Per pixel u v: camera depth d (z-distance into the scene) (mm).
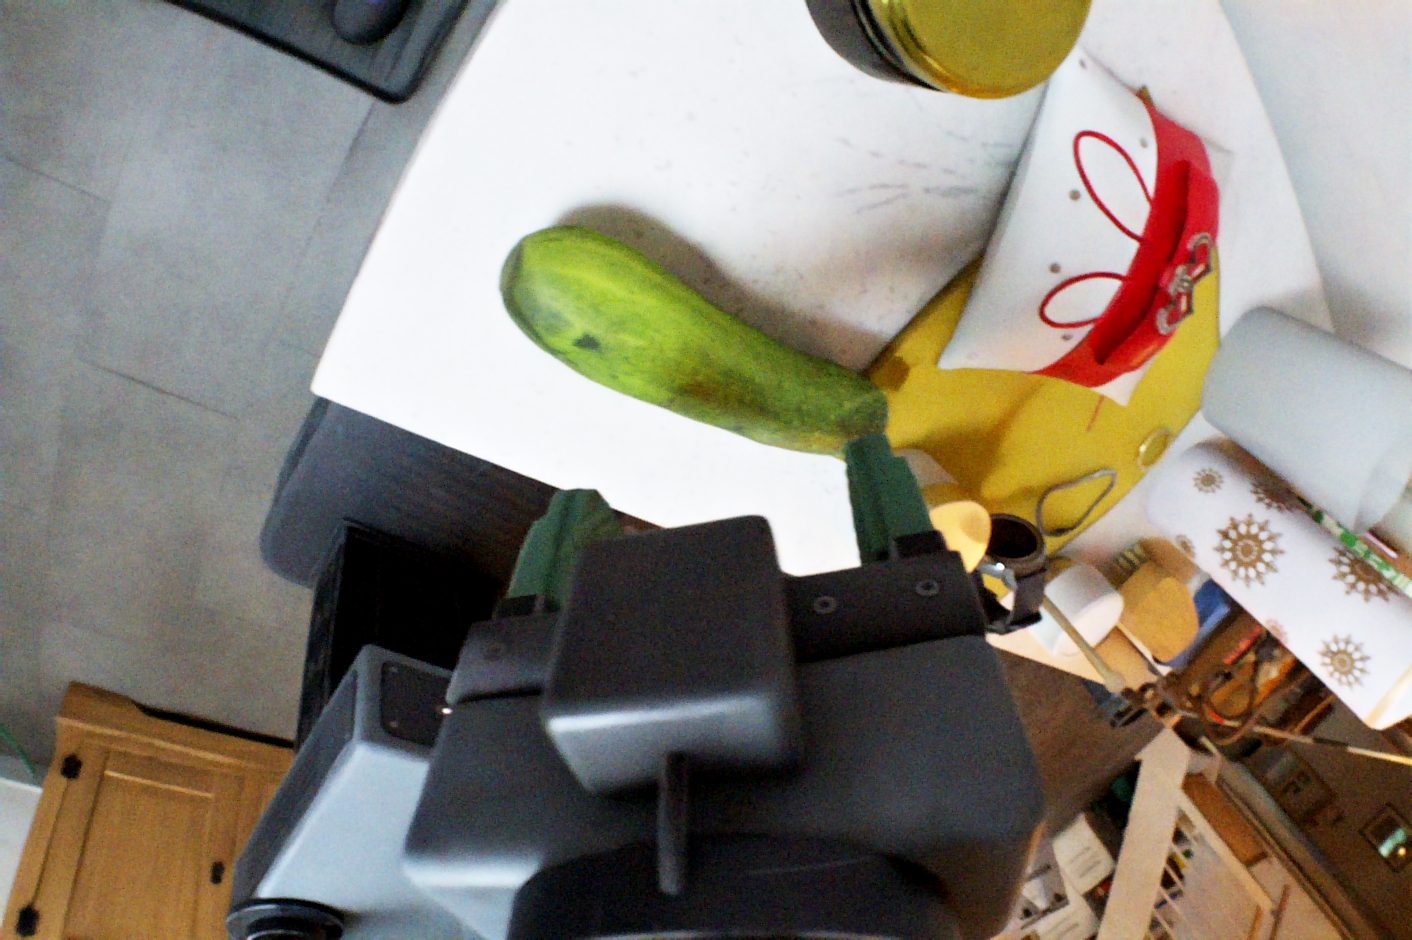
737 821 87
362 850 386
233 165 789
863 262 273
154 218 781
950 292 292
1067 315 258
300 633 1267
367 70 784
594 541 108
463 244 218
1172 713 473
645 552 103
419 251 214
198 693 1258
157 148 733
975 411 341
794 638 112
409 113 842
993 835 80
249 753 1302
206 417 970
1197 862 3911
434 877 90
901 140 246
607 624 93
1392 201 286
